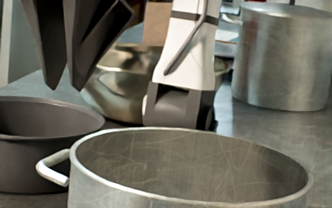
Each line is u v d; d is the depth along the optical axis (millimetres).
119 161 818
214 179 843
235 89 1618
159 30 1626
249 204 632
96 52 644
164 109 938
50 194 972
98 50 646
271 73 1546
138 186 840
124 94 1248
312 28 1523
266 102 1560
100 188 656
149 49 1496
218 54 2060
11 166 950
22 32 3720
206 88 939
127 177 830
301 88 1549
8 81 3625
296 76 1541
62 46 660
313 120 1506
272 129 1405
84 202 676
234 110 1520
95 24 631
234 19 1661
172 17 937
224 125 1398
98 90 1267
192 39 928
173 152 841
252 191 822
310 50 1533
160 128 832
